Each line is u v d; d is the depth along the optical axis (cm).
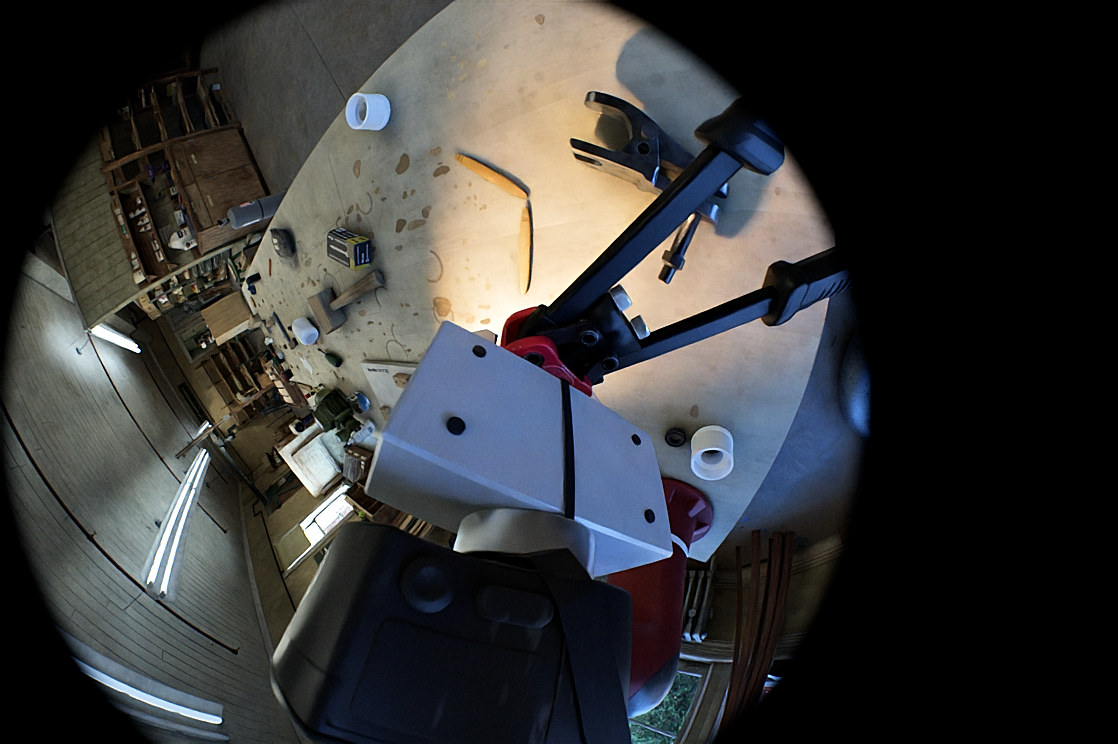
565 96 17.0
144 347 547.5
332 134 38.3
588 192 23.4
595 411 11.7
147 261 168.8
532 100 19.3
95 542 101.9
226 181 174.5
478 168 29.2
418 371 9.4
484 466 7.9
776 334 15.7
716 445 24.5
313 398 170.4
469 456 8.0
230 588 279.2
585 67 13.3
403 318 60.9
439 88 23.4
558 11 9.3
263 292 123.6
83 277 121.7
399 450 7.7
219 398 759.3
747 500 25.8
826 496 45.5
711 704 50.7
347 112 29.2
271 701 153.8
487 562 5.7
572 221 26.9
